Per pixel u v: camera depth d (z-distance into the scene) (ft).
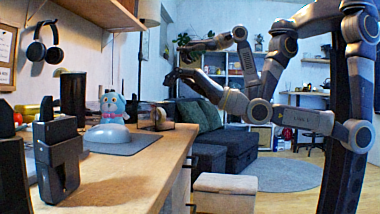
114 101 2.213
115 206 0.705
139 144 1.606
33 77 2.727
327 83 11.688
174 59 13.445
